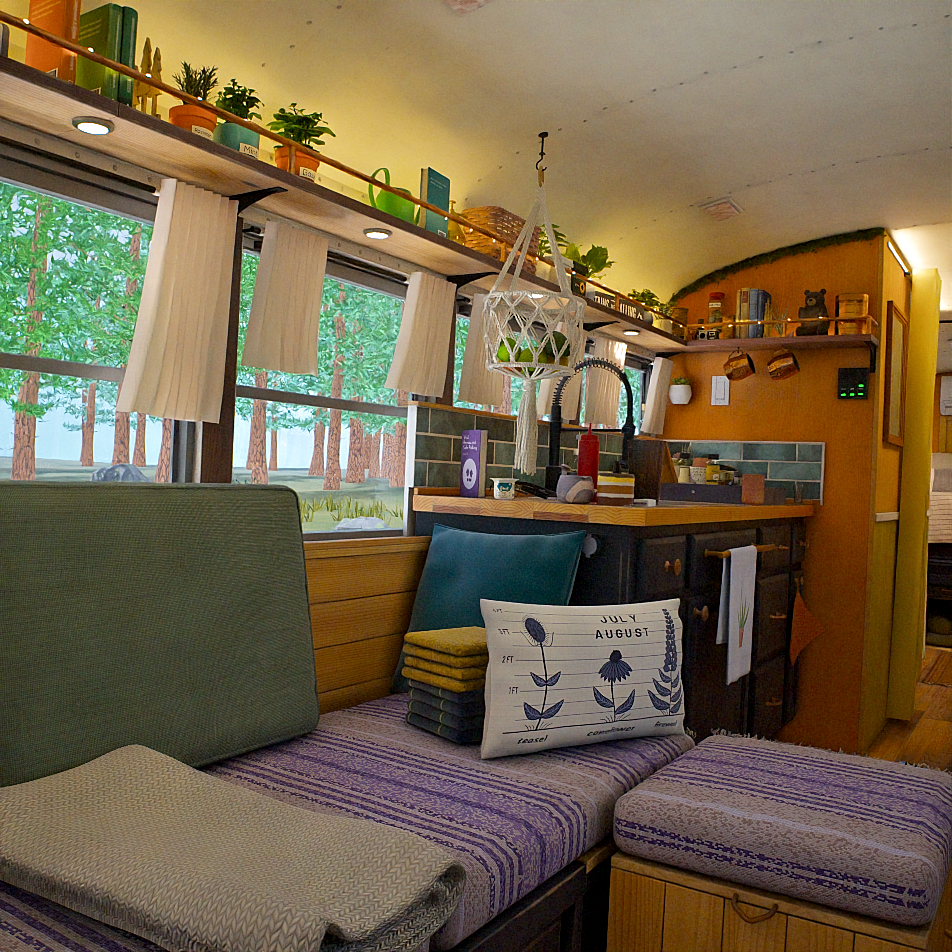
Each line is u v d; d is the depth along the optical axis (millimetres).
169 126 1476
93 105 1357
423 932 1024
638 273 3374
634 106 2233
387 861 1050
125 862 961
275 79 1809
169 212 1624
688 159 2580
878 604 3480
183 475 1802
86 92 1346
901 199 2986
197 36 1636
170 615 1456
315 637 1948
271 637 1637
